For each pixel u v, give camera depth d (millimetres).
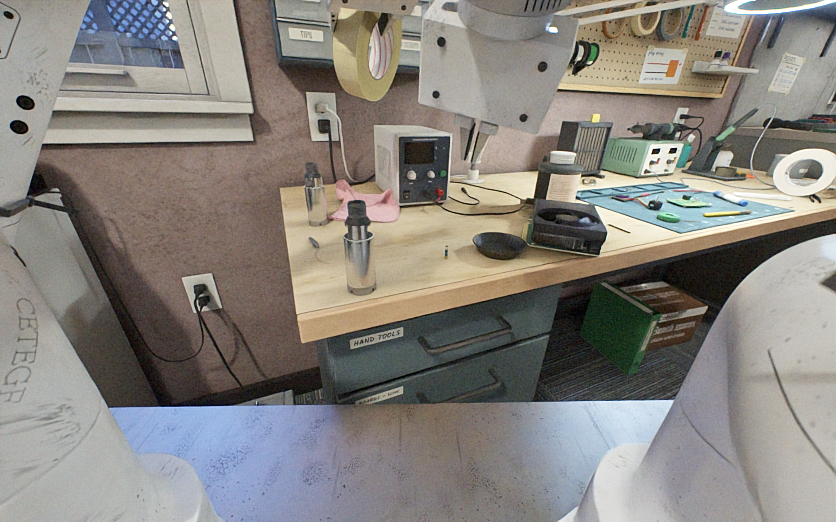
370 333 431
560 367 1317
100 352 729
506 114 249
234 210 836
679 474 179
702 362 175
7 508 132
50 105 204
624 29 1048
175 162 746
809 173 1282
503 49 213
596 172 1079
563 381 1251
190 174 767
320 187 571
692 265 1709
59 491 147
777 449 79
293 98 785
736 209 771
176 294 865
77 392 153
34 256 588
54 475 144
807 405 76
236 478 303
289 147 826
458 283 423
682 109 1342
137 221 764
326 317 357
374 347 445
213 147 762
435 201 698
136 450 324
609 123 1012
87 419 158
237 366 1026
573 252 512
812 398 76
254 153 801
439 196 719
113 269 785
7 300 126
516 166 1133
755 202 836
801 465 73
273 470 311
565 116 1128
